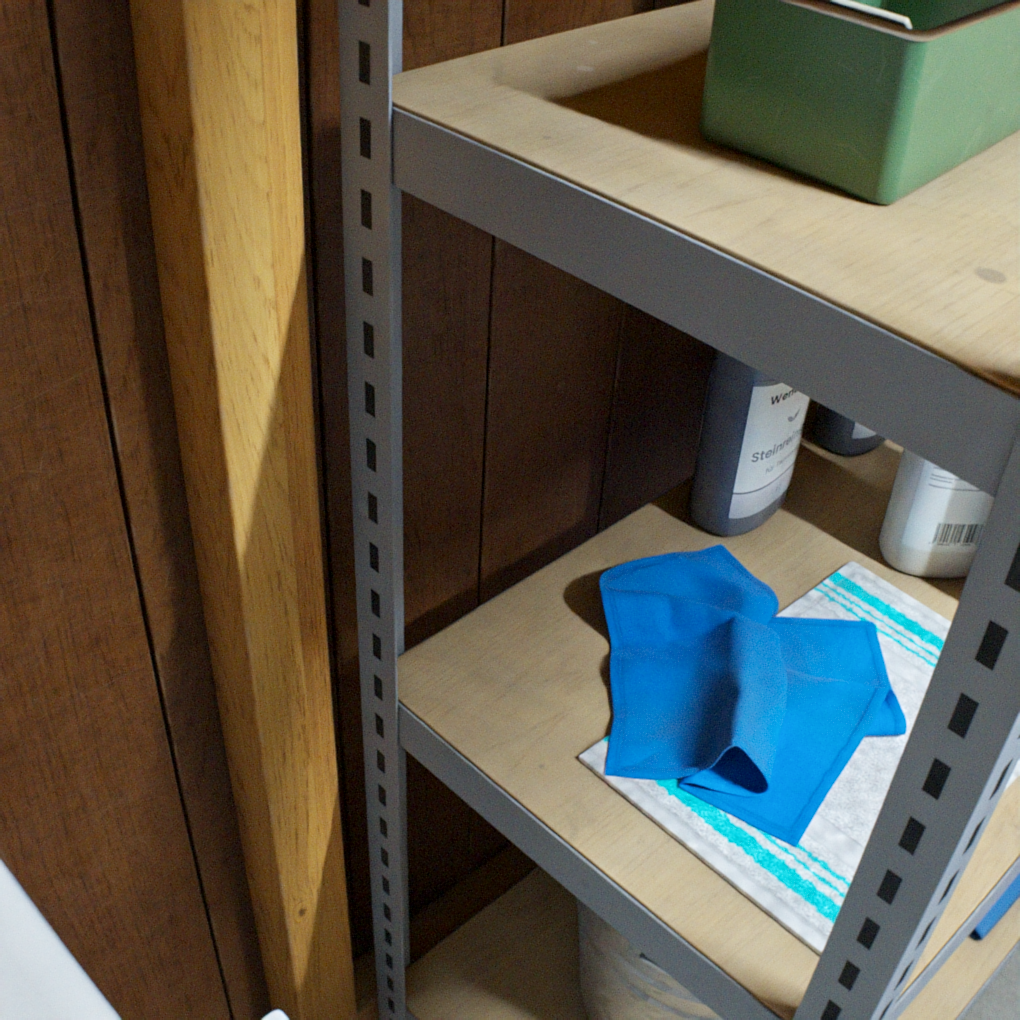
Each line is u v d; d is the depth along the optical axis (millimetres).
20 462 634
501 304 851
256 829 895
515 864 1258
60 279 599
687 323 495
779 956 682
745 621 841
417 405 841
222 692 823
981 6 591
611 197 500
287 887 917
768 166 534
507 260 833
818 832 747
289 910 935
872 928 559
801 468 1049
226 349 629
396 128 577
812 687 816
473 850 1228
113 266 617
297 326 656
